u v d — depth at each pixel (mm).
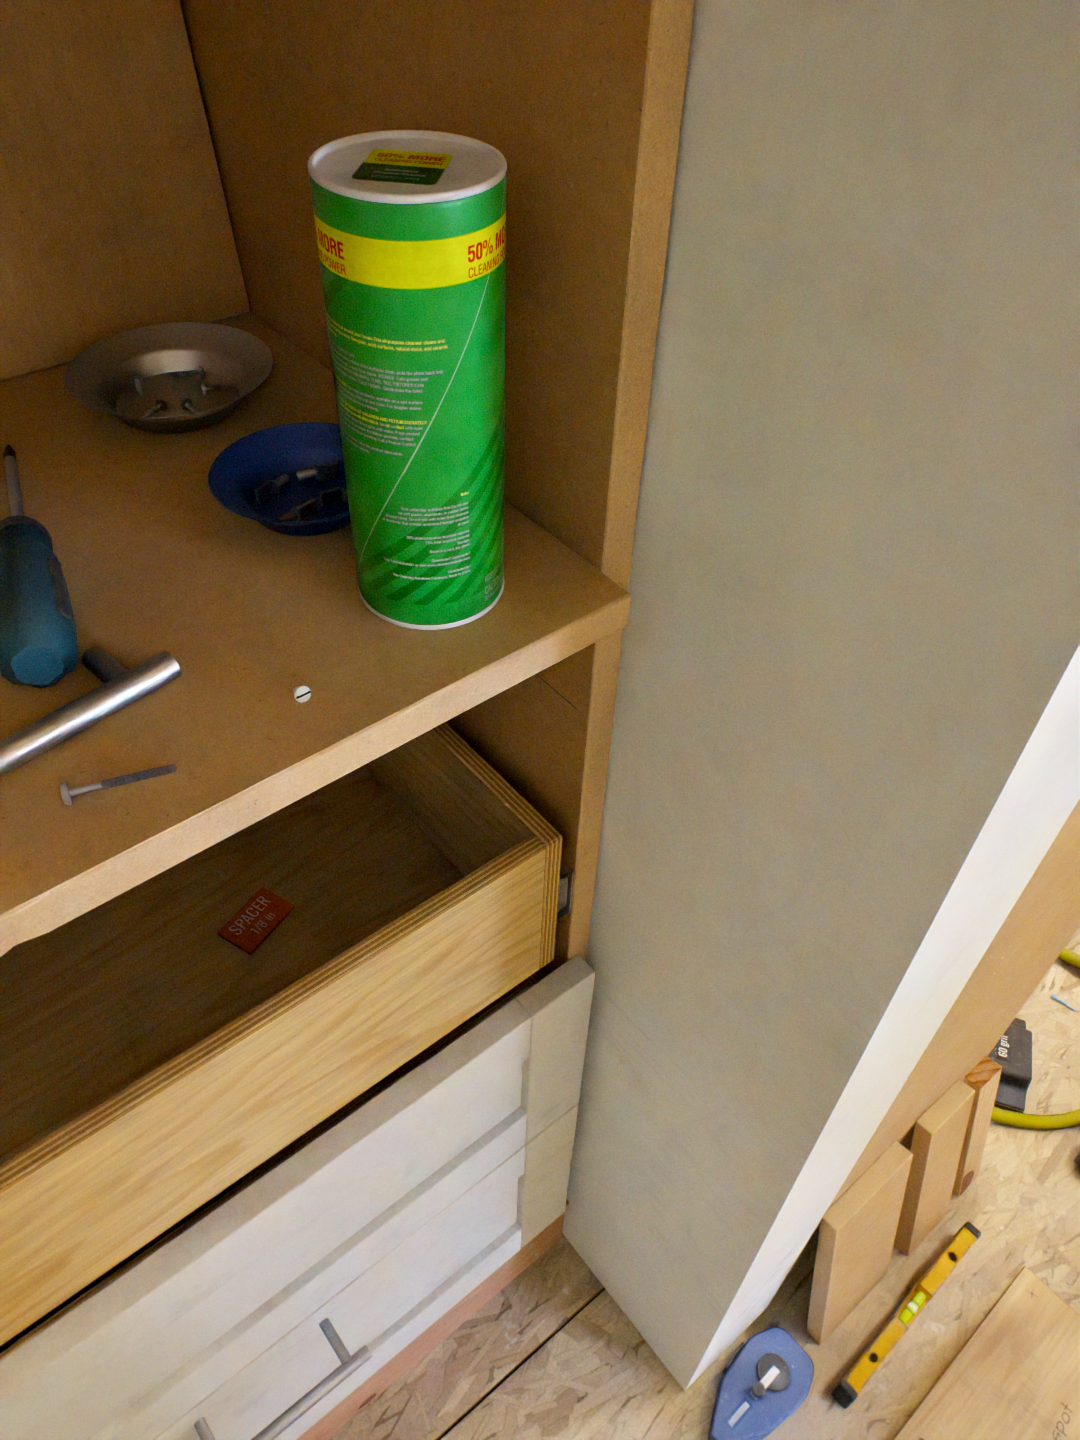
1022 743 367
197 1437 767
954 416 332
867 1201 941
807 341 364
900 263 324
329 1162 622
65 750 397
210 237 626
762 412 394
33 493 518
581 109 371
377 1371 956
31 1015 658
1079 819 573
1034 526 327
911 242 318
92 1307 564
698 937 610
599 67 356
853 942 494
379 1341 905
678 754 542
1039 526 325
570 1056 785
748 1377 1019
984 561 347
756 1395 992
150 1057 640
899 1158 969
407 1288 883
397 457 392
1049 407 306
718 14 335
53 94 544
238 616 456
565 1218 1096
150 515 507
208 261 632
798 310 361
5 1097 620
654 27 333
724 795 525
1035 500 323
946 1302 1093
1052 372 301
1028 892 608
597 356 423
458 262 345
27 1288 524
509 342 465
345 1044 590
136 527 500
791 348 371
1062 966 1383
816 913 508
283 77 517
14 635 392
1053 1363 1050
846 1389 999
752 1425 991
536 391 466
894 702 406
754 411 397
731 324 388
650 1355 1051
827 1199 840
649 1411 1017
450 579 435
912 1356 1057
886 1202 984
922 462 349
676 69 348
